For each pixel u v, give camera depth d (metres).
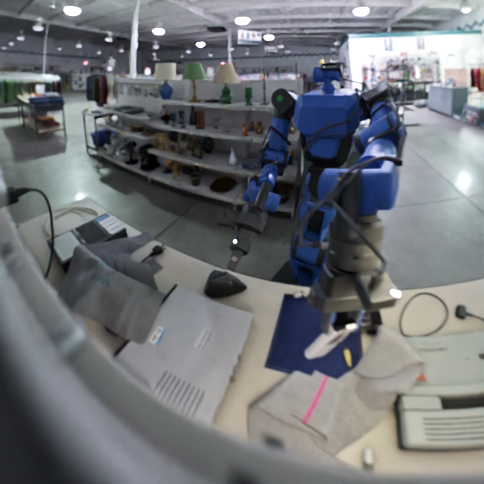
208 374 0.112
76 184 1.783
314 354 0.132
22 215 0.968
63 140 3.067
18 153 2.029
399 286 0.613
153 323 0.201
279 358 0.153
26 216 0.981
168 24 15.271
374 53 8.405
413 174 1.901
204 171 2.428
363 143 0.440
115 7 10.437
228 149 2.336
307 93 0.833
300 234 0.226
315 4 9.550
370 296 0.113
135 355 0.123
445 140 2.580
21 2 7.487
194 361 0.134
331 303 0.151
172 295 0.286
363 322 0.189
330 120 0.690
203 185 2.047
